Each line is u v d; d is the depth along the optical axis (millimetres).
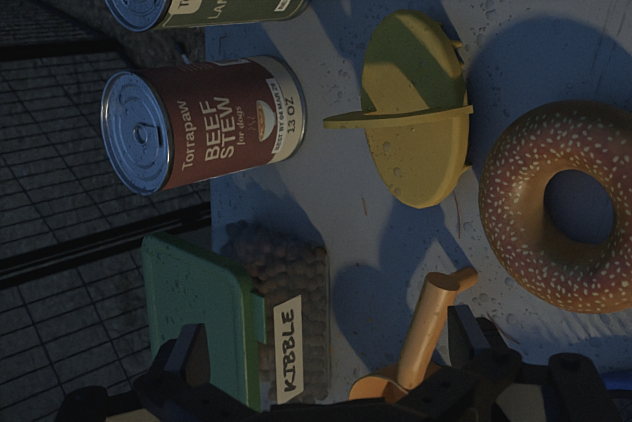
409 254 442
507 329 402
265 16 441
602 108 309
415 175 390
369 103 402
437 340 399
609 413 171
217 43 529
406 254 443
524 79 359
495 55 367
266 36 489
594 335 364
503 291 398
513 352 205
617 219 309
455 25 380
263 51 494
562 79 345
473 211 400
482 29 369
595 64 332
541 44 348
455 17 379
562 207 360
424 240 430
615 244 311
